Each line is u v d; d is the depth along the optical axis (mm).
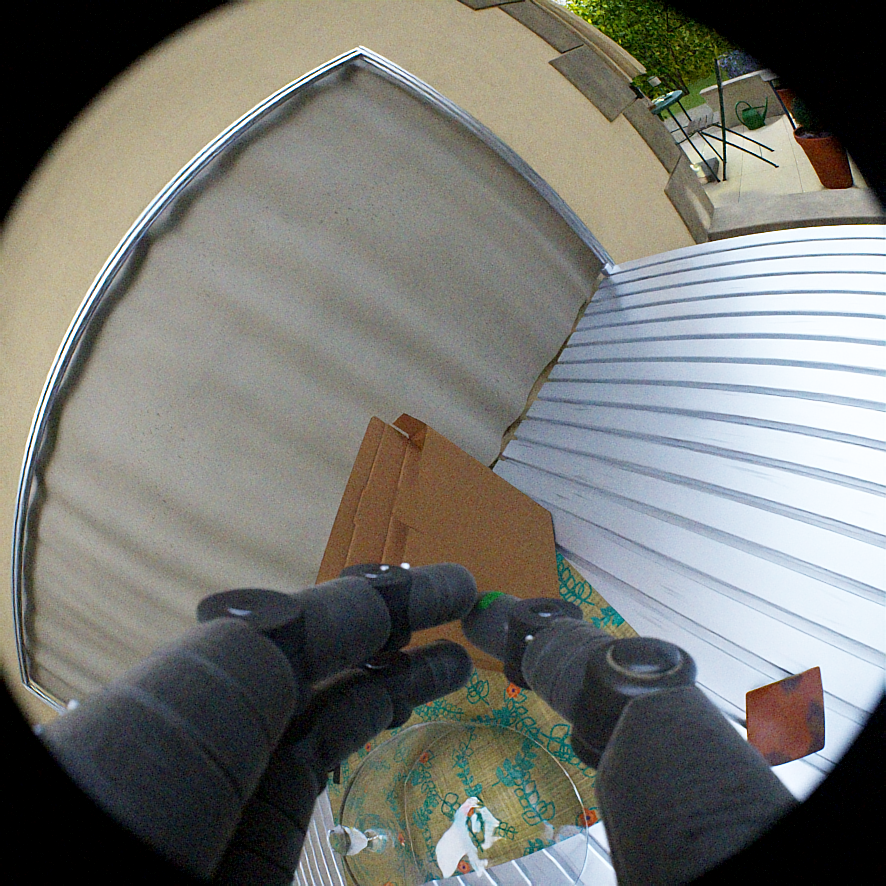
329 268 426
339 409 473
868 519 114
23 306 224
